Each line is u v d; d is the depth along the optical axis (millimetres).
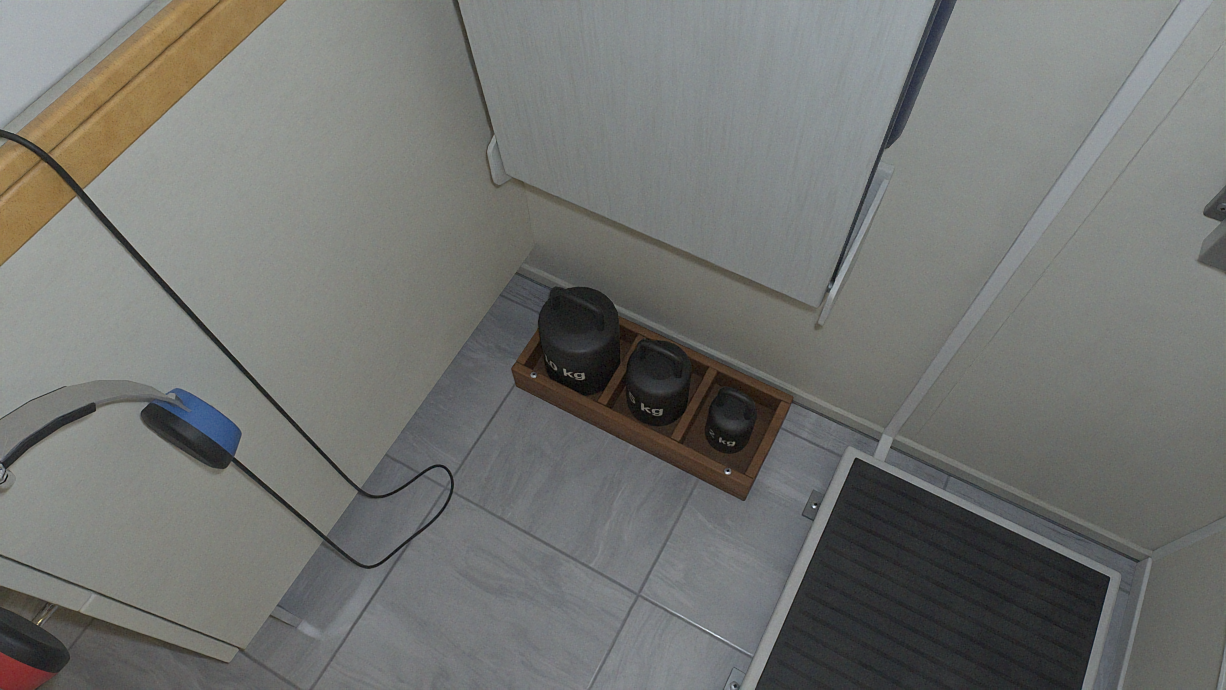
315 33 652
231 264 677
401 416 1077
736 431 1087
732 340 1170
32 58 480
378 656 1046
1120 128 626
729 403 1101
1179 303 729
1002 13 600
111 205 552
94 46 511
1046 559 1027
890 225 830
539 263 1276
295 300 773
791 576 1030
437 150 884
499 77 741
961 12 615
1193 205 646
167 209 595
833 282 788
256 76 617
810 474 1152
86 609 700
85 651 1056
